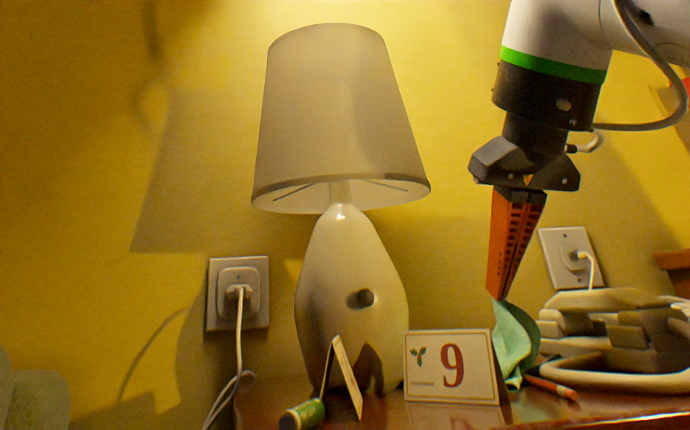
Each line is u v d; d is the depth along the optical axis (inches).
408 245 27.44
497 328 22.23
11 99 28.89
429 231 28.00
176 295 24.68
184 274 25.22
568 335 22.20
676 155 32.81
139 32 32.38
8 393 16.37
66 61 30.61
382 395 17.01
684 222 30.34
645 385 14.62
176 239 26.05
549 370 17.11
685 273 26.92
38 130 28.13
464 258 27.46
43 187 26.55
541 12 18.84
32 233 25.32
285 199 26.13
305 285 20.06
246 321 24.20
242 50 32.68
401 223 28.03
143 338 23.56
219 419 22.32
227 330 23.95
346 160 19.91
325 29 24.20
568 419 12.57
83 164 27.46
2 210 25.70
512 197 20.04
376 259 20.18
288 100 22.54
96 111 29.17
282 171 20.65
